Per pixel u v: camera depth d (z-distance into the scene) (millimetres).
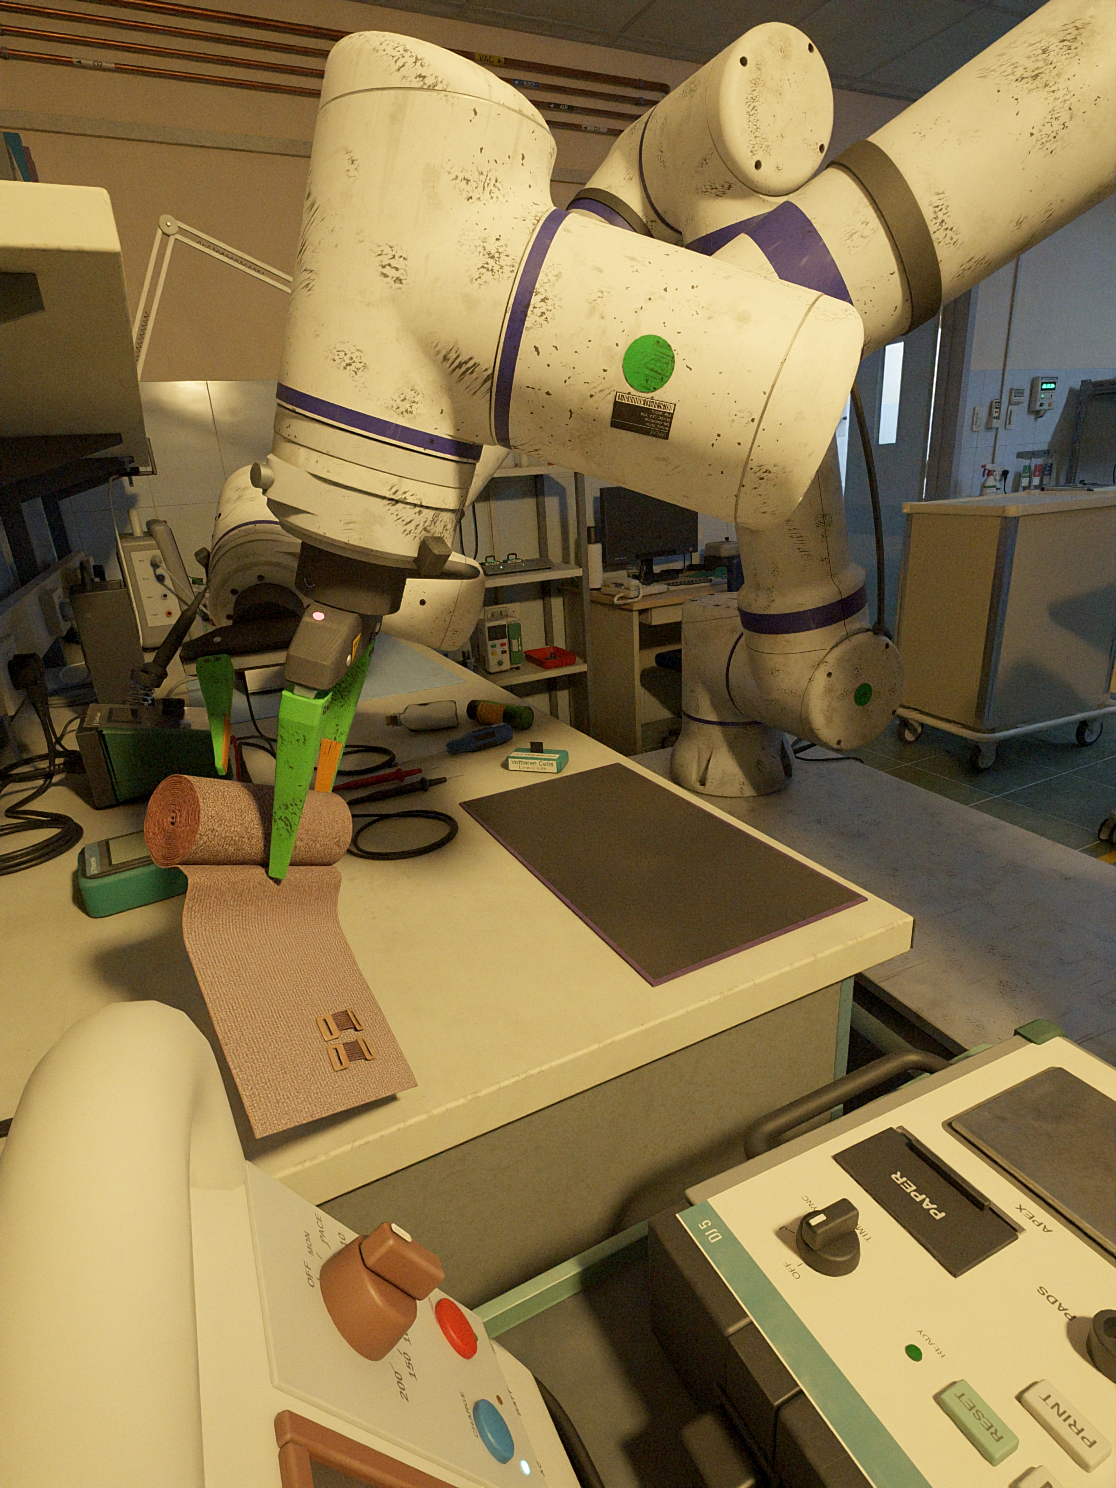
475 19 2711
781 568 926
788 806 1134
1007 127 379
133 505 2689
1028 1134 381
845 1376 283
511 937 601
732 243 438
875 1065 460
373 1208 454
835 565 925
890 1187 355
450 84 291
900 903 875
